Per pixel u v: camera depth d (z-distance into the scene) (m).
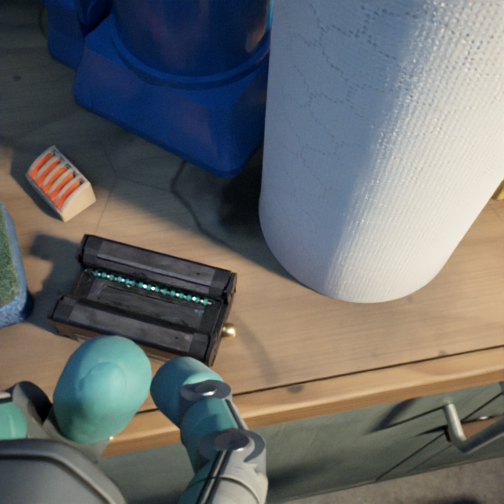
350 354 0.319
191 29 0.309
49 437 0.157
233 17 0.311
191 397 0.191
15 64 0.400
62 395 0.149
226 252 0.343
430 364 0.318
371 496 1.126
